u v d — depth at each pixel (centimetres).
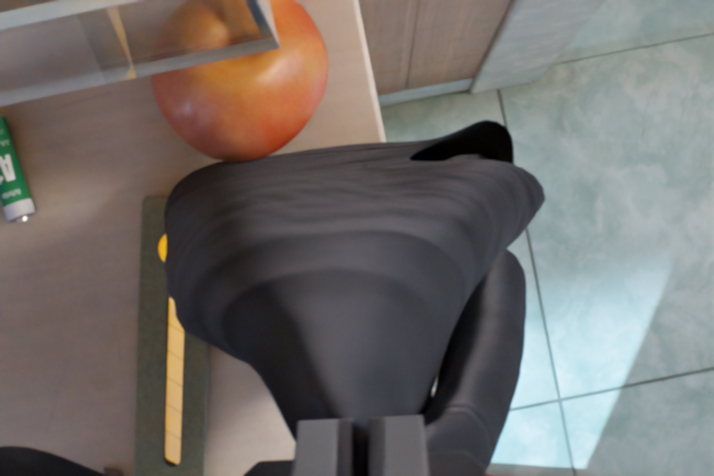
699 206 146.6
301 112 62.0
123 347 67.4
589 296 146.7
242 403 67.2
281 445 67.1
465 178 44.9
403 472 16.0
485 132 65.3
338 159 61.7
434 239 35.3
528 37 112.5
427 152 67.0
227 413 67.2
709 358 146.2
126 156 67.6
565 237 146.9
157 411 66.4
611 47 147.2
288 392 21.3
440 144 66.5
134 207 67.5
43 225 67.6
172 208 59.3
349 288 26.2
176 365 66.9
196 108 60.2
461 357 34.4
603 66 147.2
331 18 67.6
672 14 147.2
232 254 31.9
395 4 90.1
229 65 59.8
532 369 146.6
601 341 146.5
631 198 146.8
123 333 67.4
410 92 139.3
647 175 146.8
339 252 29.9
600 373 146.4
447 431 24.5
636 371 146.4
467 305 43.5
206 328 29.4
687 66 147.0
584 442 146.3
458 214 39.4
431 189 42.3
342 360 21.1
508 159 63.8
